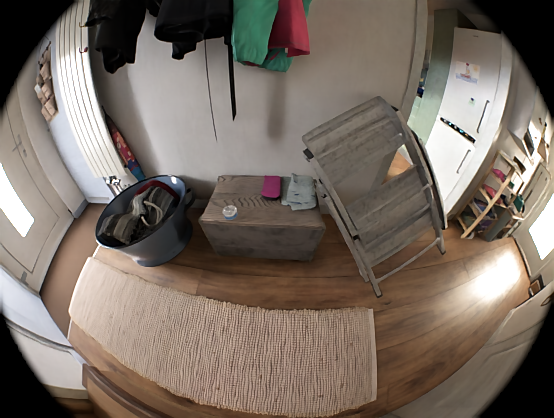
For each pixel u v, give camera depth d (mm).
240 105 580
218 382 387
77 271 575
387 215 545
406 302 603
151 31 261
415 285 659
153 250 638
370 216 604
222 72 471
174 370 386
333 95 525
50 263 495
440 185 1062
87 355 239
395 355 427
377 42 316
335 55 400
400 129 490
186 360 433
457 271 657
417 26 181
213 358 461
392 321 551
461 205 861
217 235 662
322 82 491
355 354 467
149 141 679
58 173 603
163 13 120
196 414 252
